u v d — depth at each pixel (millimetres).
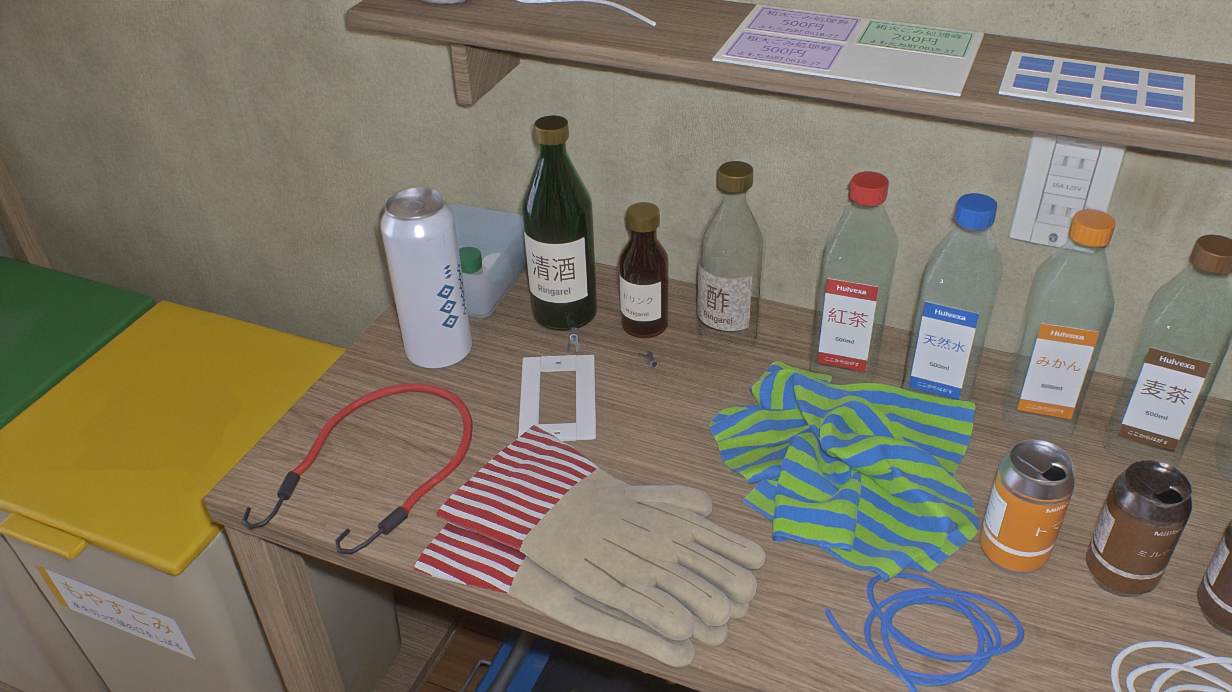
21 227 1550
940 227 985
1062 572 824
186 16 1203
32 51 1343
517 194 1165
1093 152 858
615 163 1088
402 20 926
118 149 1390
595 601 807
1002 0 845
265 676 1239
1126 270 938
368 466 938
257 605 1018
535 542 832
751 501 889
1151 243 915
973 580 821
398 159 1204
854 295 927
